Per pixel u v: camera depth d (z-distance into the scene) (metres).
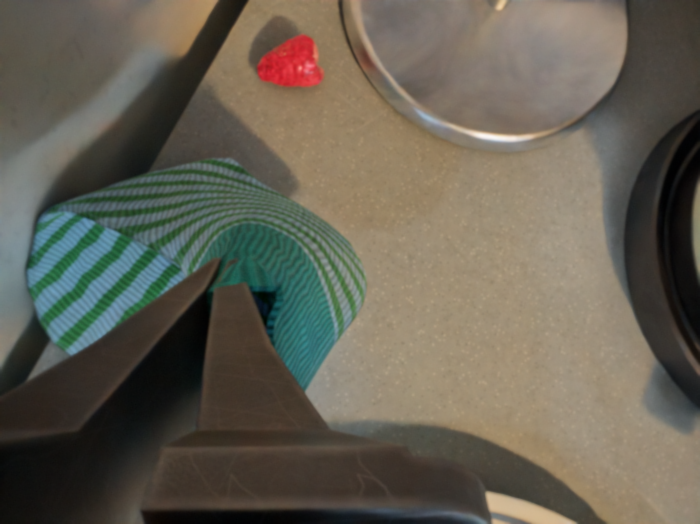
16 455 0.061
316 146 0.272
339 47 0.283
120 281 0.244
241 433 0.067
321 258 0.168
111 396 0.080
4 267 0.219
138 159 0.299
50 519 0.068
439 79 0.274
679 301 0.270
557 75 0.284
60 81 0.196
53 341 0.237
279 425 0.073
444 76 0.275
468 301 0.269
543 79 0.283
